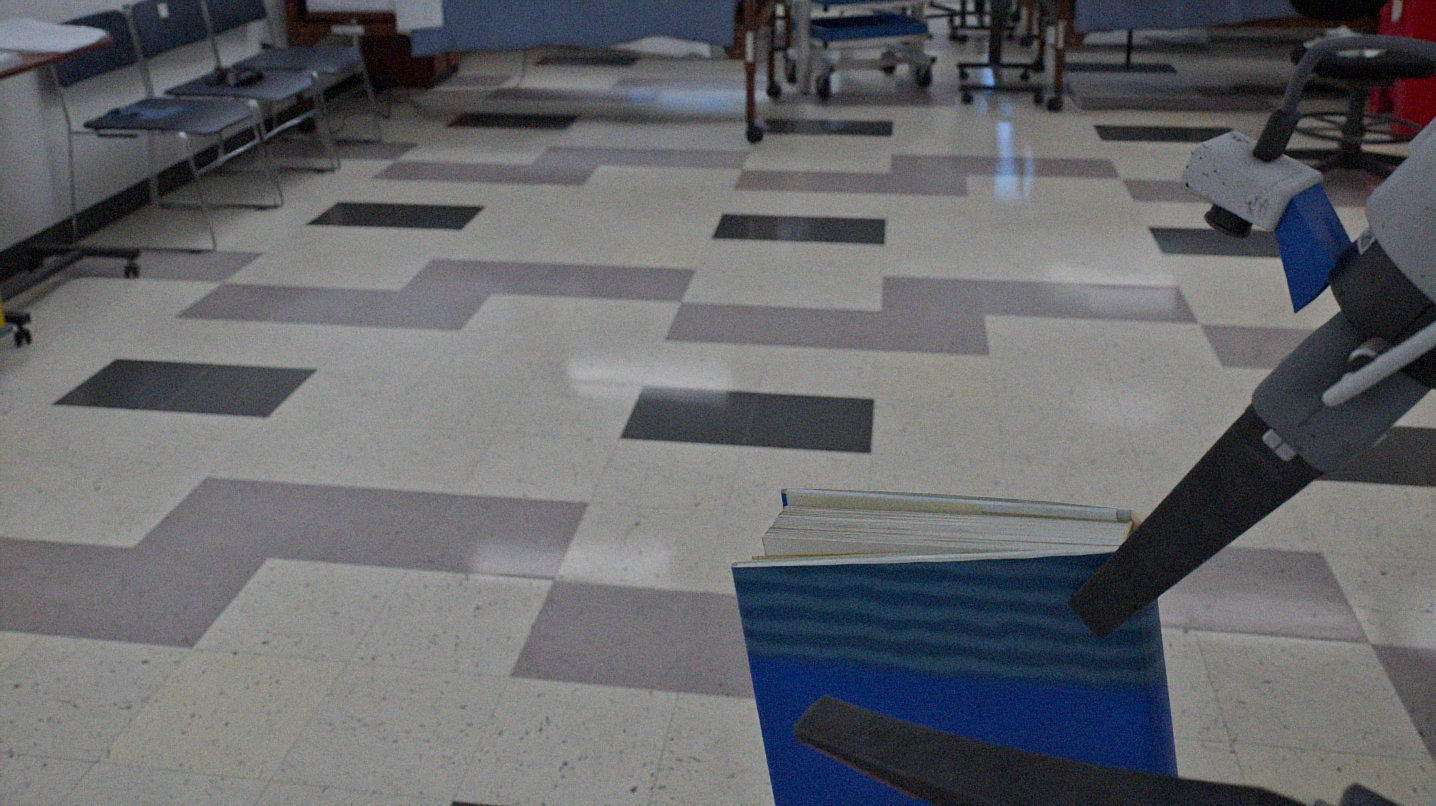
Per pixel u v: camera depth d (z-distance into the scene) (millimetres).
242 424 3343
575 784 2096
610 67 7709
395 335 3883
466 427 3302
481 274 4371
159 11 5235
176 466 3136
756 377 3552
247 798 2081
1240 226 467
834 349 3722
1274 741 2159
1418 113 5704
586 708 2271
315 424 3335
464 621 2520
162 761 2166
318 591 2625
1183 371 3535
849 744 374
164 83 5337
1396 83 5783
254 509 2937
